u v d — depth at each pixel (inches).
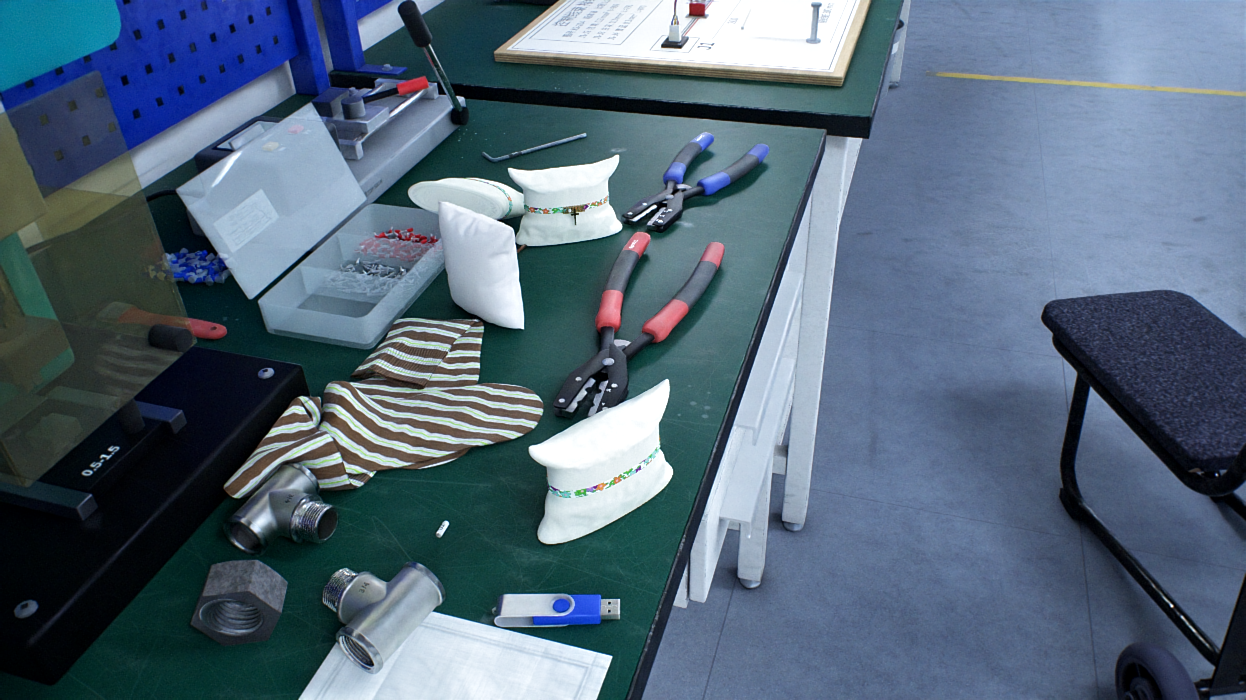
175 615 23.38
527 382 30.60
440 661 21.95
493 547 24.82
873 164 116.18
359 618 21.49
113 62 39.96
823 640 59.60
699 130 46.97
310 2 50.78
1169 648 58.25
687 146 43.73
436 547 24.89
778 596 62.55
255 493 25.15
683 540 24.79
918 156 117.58
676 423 28.66
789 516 66.38
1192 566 63.39
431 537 25.19
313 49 51.62
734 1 62.98
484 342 32.55
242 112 50.65
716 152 44.75
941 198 108.15
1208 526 66.23
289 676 21.81
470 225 31.38
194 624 22.02
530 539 25.00
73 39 21.53
